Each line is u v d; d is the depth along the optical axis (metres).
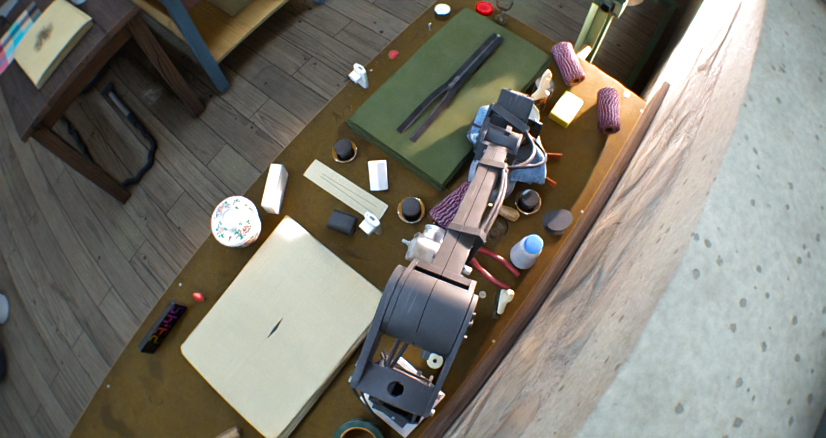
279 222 1.036
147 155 2.095
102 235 1.941
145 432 0.846
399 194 1.060
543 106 1.118
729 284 0.285
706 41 0.805
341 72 2.248
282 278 0.951
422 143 1.058
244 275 0.953
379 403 0.761
